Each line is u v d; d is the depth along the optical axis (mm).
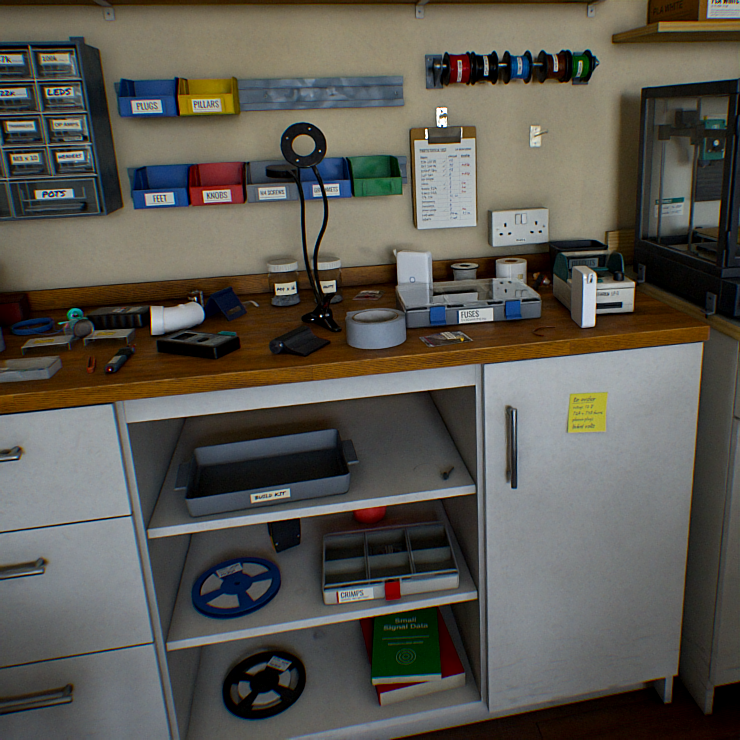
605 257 1635
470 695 1463
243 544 1569
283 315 1452
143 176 1496
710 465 1416
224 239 1615
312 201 1632
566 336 1255
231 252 1625
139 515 1191
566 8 1634
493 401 1249
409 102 1618
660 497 1380
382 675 1459
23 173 1369
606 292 1359
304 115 1579
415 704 1445
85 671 1226
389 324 1216
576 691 1468
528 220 1709
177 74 1504
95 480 1139
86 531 1159
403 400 1728
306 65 1552
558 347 1238
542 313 1403
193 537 1602
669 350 1295
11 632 1179
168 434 1460
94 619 1203
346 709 1439
